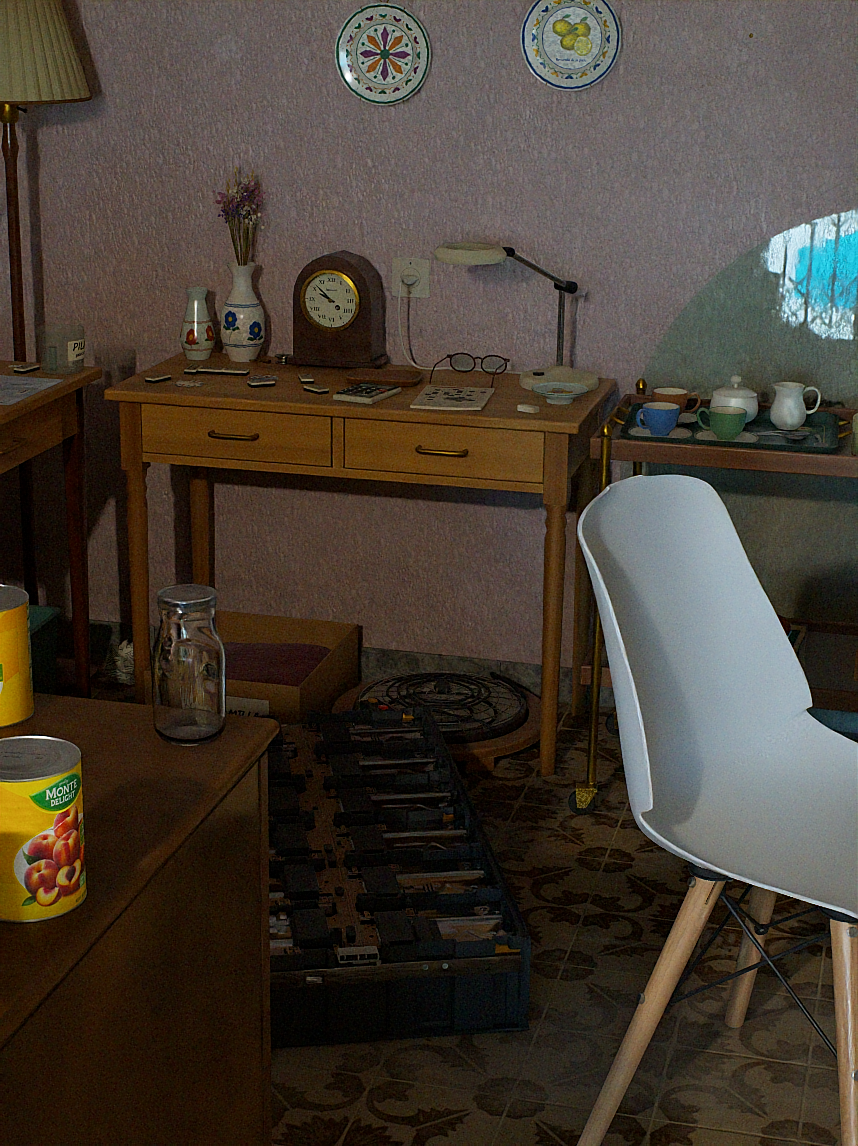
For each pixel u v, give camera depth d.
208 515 4.285
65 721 1.633
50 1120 1.270
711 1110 2.750
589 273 3.983
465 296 4.061
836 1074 2.844
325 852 3.208
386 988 2.901
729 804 2.670
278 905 2.991
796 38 3.755
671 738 2.668
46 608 3.998
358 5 3.944
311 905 3.010
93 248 4.235
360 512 4.257
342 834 3.284
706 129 3.845
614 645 2.475
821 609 4.065
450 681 4.108
